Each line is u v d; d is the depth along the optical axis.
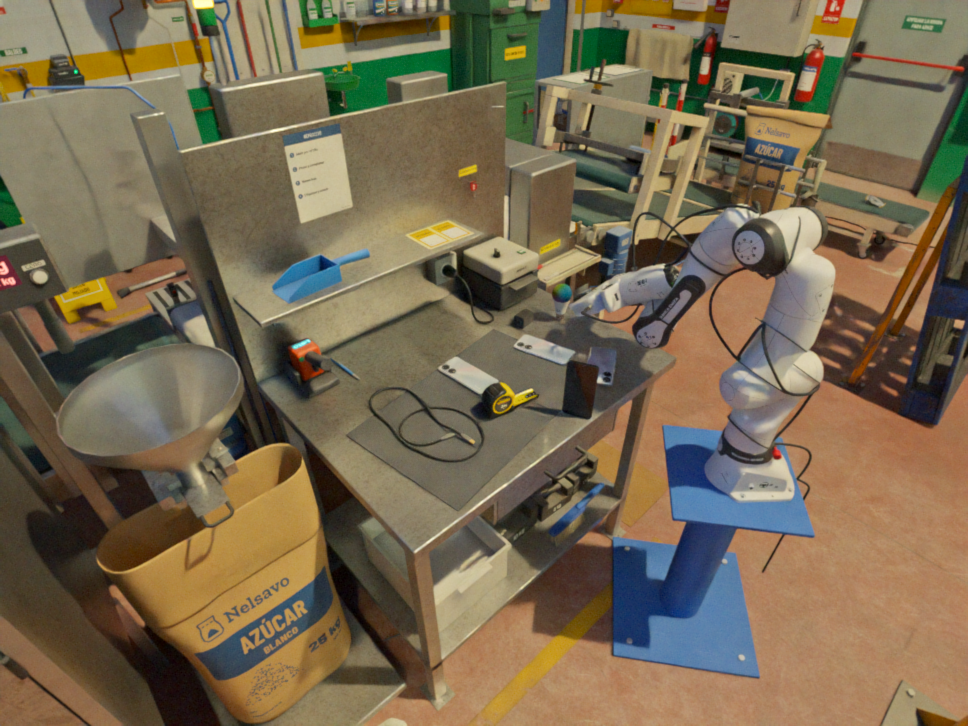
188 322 2.018
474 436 1.330
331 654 1.553
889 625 1.801
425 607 1.310
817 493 2.242
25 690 0.761
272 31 3.926
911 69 4.514
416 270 1.706
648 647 1.748
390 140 1.435
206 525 1.005
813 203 3.922
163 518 1.161
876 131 4.889
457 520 1.143
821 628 1.800
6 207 3.462
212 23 1.844
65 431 0.914
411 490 1.206
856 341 3.079
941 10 4.213
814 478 2.304
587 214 2.839
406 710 1.625
